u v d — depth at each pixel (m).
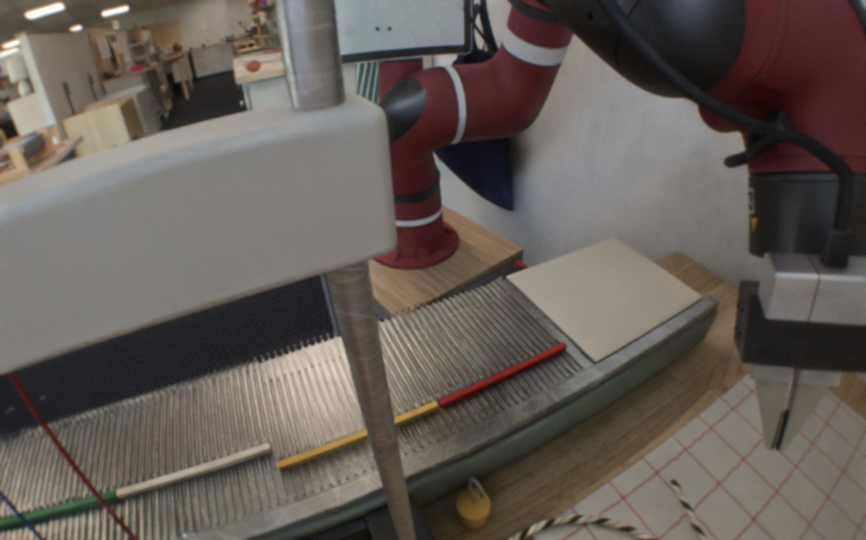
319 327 1.569
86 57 3.401
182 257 0.059
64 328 0.054
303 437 0.305
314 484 0.271
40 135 1.429
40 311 0.051
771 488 0.270
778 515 0.248
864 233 0.146
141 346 1.494
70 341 0.056
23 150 1.274
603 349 0.361
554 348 0.358
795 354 0.184
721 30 0.117
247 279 0.066
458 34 0.629
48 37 2.526
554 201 0.930
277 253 0.066
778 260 0.148
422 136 0.618
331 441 0.302
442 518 0.295
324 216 0.067
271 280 0.069
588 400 0.328
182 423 0.310
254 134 0.055
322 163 0.061
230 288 0.066
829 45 0.124
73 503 0.231
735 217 0.521
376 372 0.103
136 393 1.290
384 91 0.661
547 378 0.343
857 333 0.160
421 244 0.807
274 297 1.737
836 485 0.252
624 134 0.677
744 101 0.155
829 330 0.171
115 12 7.038
